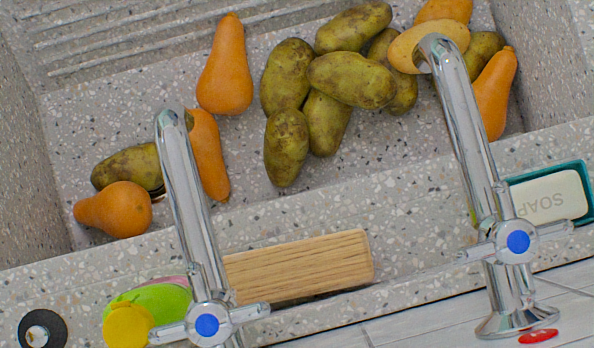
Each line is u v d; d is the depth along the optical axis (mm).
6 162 906
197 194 547
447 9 1039
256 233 799
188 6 1030
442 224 799
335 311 737
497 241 494
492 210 540
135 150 1040
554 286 656
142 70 1086
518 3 965
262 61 1086
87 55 1056
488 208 540
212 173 1039
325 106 1033
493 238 496
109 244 799
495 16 1074
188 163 548
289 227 799
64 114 1084
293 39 1044
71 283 798
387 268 797
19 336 785
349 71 993
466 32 1013
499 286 539
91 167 1082
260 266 756
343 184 800
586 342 456
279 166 1037
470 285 737
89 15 1010
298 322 737
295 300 796
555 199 768
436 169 801
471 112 546
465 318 629
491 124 1011
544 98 966
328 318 737
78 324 796
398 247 798
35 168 1009
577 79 841
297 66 1034
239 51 1036
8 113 956
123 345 596
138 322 597
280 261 756
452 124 549
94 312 796
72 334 796
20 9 988
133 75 1086
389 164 1081
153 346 744
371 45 1062
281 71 1037
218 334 492
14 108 984
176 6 1028
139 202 1001
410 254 798
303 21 1085
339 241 756
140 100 1085
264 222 799
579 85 840
